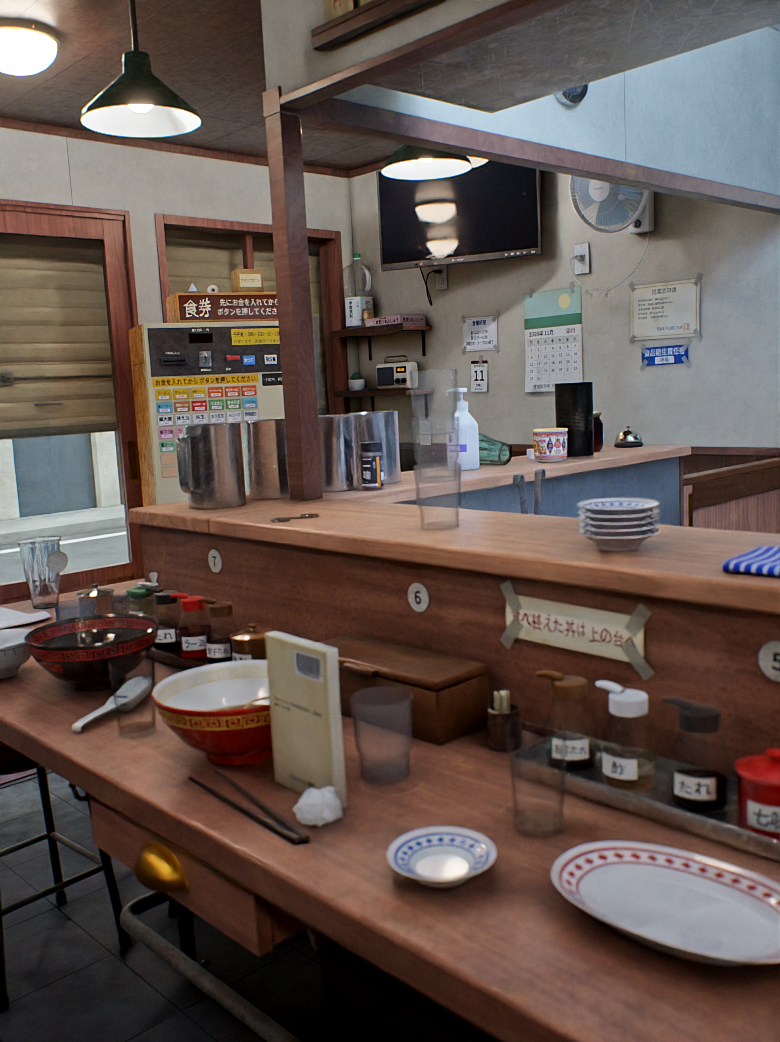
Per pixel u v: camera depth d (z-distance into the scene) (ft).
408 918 2.645
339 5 5.233
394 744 3.933
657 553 3.768
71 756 3.988
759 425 11.339
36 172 12.340
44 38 9.181
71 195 12.688
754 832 2.932
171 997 6.682
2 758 6.610
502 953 2.462
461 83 5.681
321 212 15.554
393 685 4.027
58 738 4.199
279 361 12.689
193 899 3.428
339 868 2.939
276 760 3.592
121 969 7.039
